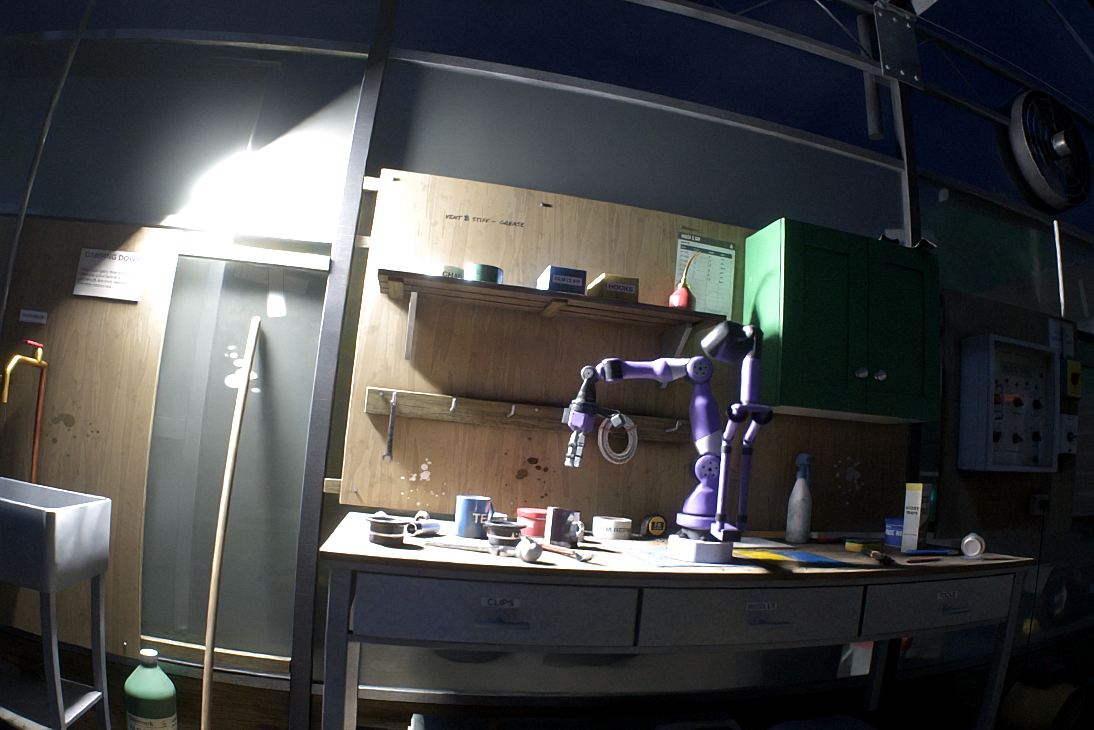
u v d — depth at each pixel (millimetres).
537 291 1726
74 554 1339
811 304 1876
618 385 1975
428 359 1871
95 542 1463
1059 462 2346
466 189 1944
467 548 1343
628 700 1913
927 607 1425
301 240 1870
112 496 1648
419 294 1835
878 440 2145
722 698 1973
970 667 2200
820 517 2069
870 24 2459
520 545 1279
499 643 1222
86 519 1411
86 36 1771
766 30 2273
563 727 1614
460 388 1881
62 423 1635
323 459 1805
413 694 1790
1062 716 1616
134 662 1631
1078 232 2567
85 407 1656
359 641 1180
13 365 1432
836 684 2060
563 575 1242
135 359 1702
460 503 1549
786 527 1941
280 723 1707
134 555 1643
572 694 1897
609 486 1938
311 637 1744
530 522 1657
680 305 1928
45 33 1737
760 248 2008
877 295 1922
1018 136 2484
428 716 1581
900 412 1898
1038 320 2386
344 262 1872
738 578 1312
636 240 2035
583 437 1579
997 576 1483
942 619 1432
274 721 1704
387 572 1188
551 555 1387
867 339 1903
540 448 1909
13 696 1220
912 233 2297
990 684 1483
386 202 1892
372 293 1858
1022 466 2098
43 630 1207
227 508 1644
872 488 2122
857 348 1886
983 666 2214
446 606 1210
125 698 1477
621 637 1270
